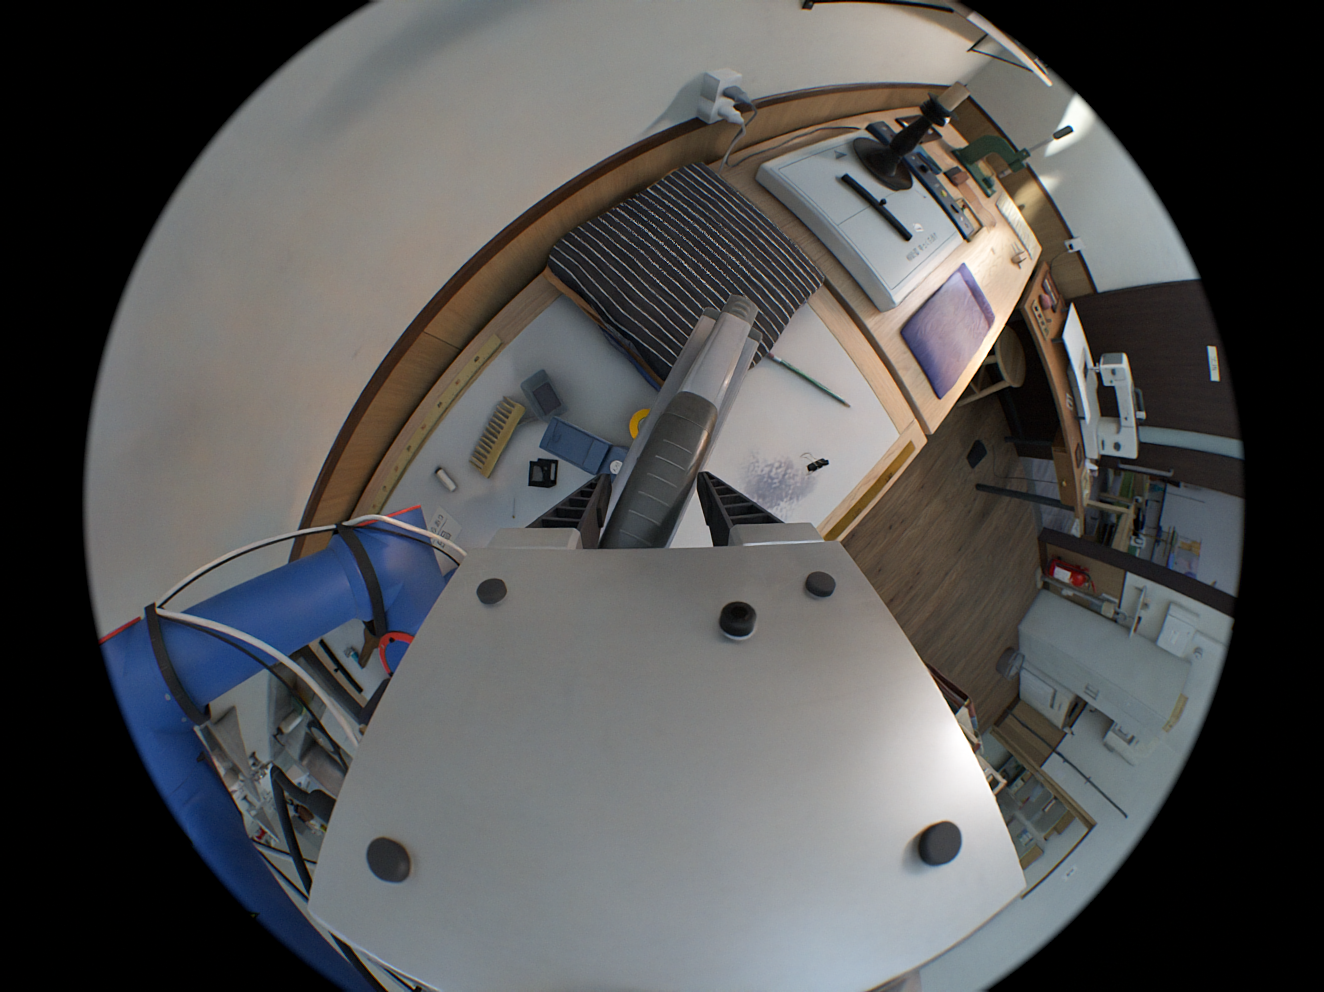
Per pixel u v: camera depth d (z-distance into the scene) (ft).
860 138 1.115
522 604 0.183
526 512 1.680
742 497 0.393
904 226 1.304
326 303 0.597
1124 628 2.306
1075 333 1.624
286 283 0.395
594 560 0.223
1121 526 2.849
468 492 1.638
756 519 0.343
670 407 0.496
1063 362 1.936
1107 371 1.308
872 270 1.365
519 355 1.531
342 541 0.863
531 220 1.076
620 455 1.425
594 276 1.288
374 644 1.621
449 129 0.415
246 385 0.459
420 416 1.537
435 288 1.024
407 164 0.430
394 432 1.581
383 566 0.966
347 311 0.710
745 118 1.071
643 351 1.380
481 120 0.455
